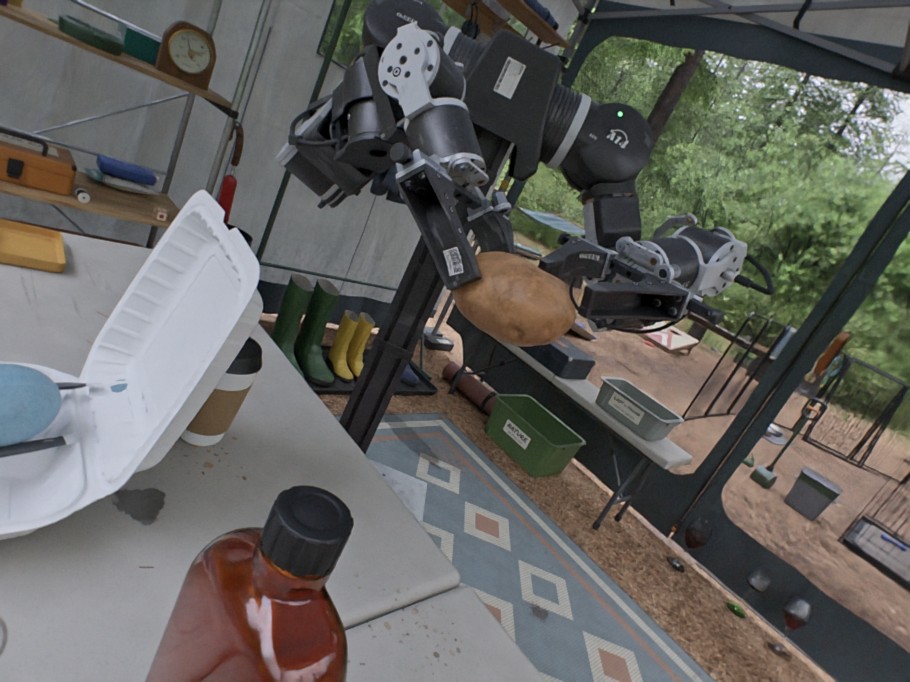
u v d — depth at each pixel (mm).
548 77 685
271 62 2102
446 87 456
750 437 2228
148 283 492
